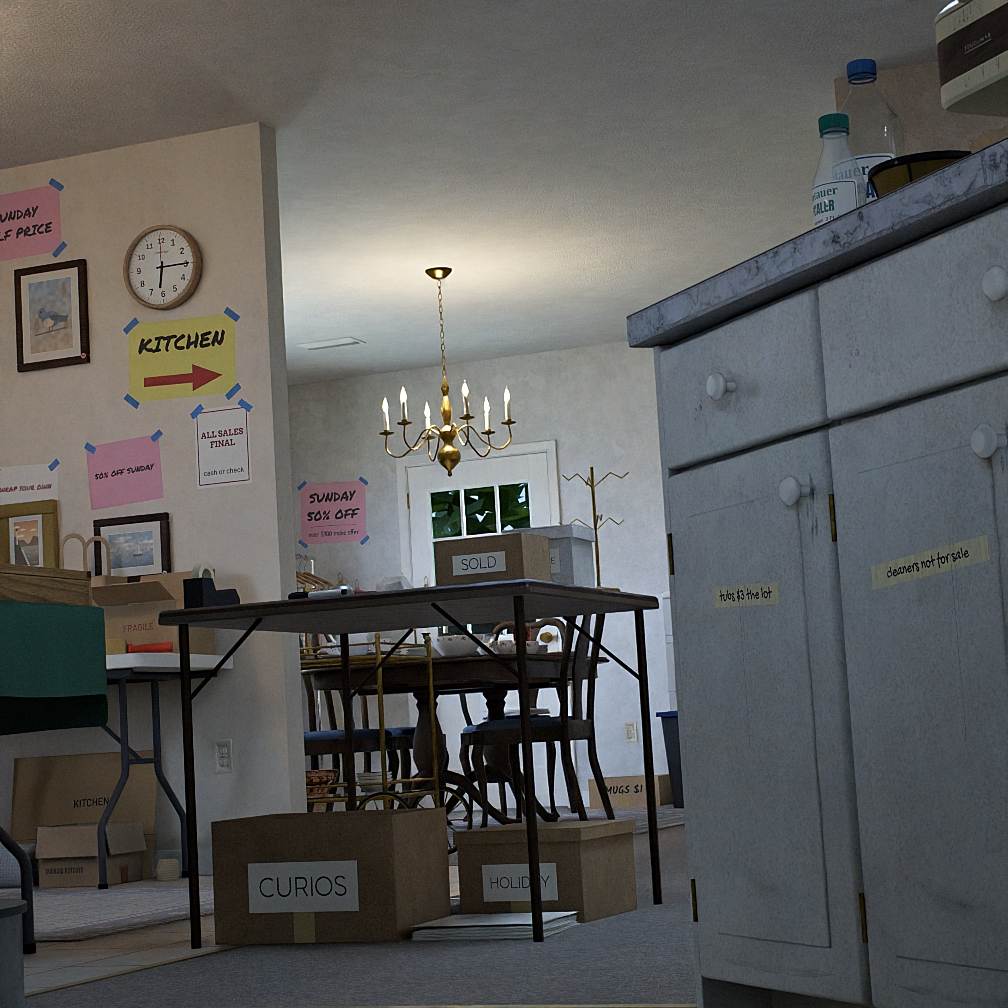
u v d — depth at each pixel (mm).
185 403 7238
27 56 6423
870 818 2105
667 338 2504
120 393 7342
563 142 7690
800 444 2223
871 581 2094
